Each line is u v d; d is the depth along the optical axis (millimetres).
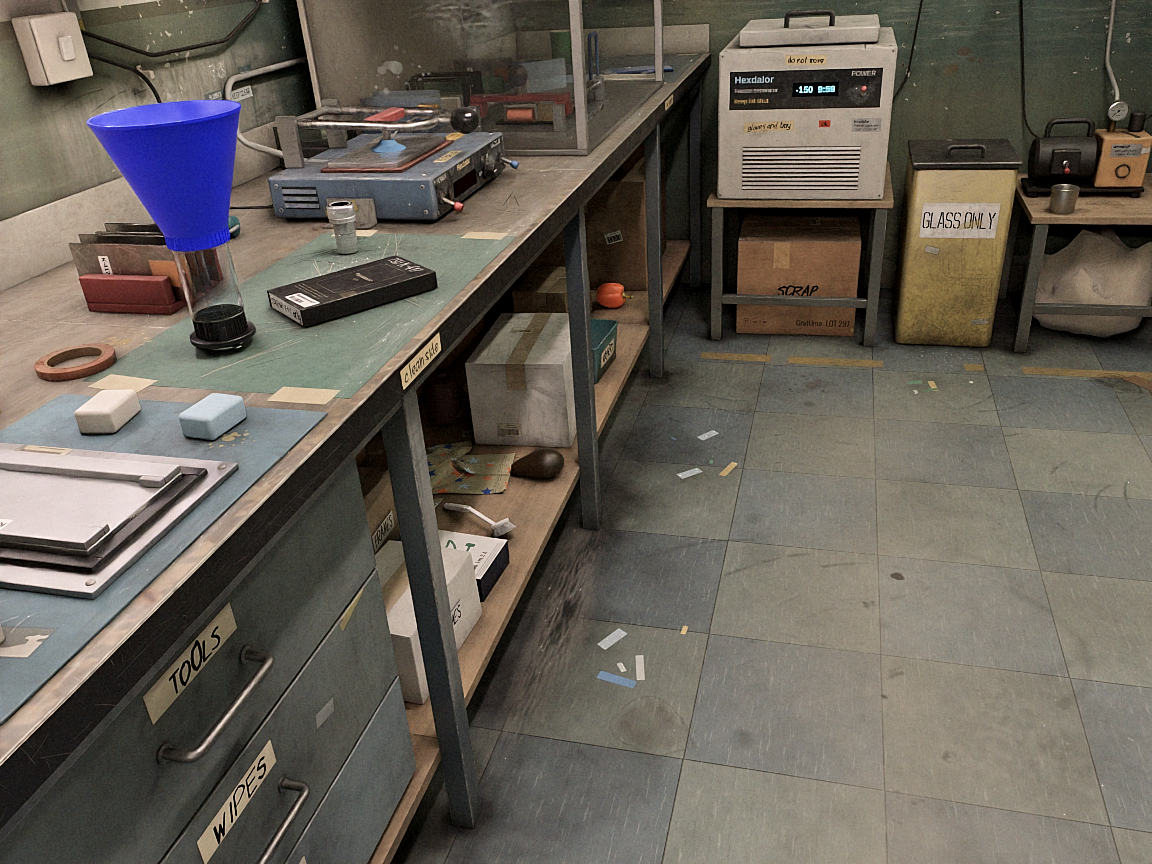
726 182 2733
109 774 714
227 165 954
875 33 2515
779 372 2733
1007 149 2664
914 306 2789
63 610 645
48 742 563
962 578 1857
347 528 1048
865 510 2084
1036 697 1572
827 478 2210
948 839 1345
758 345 2912
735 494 2173
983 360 2721
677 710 1593
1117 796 1393
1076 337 2821
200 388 963
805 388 2631
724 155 2698
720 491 2188
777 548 1980
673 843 1366
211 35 1675
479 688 1667
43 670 592
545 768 1501
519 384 2028
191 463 805
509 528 1759
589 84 2533
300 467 812
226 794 862
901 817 1382
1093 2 2736
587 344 1867
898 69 2942
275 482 786
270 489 777
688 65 2821
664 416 2535
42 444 867
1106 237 2761
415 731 1370
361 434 915
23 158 1310
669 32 3051
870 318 2813
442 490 1940
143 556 697
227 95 1697
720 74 2598
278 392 943
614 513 2134
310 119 1504
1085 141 2651
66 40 1314
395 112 1546
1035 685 1596
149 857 765
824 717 1560
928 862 1315
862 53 2486
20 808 586
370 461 2084
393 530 1766
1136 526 1974
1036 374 2621
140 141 889
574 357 1886
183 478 773
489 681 1681
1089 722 1519
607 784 1466
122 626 630
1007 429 2362
